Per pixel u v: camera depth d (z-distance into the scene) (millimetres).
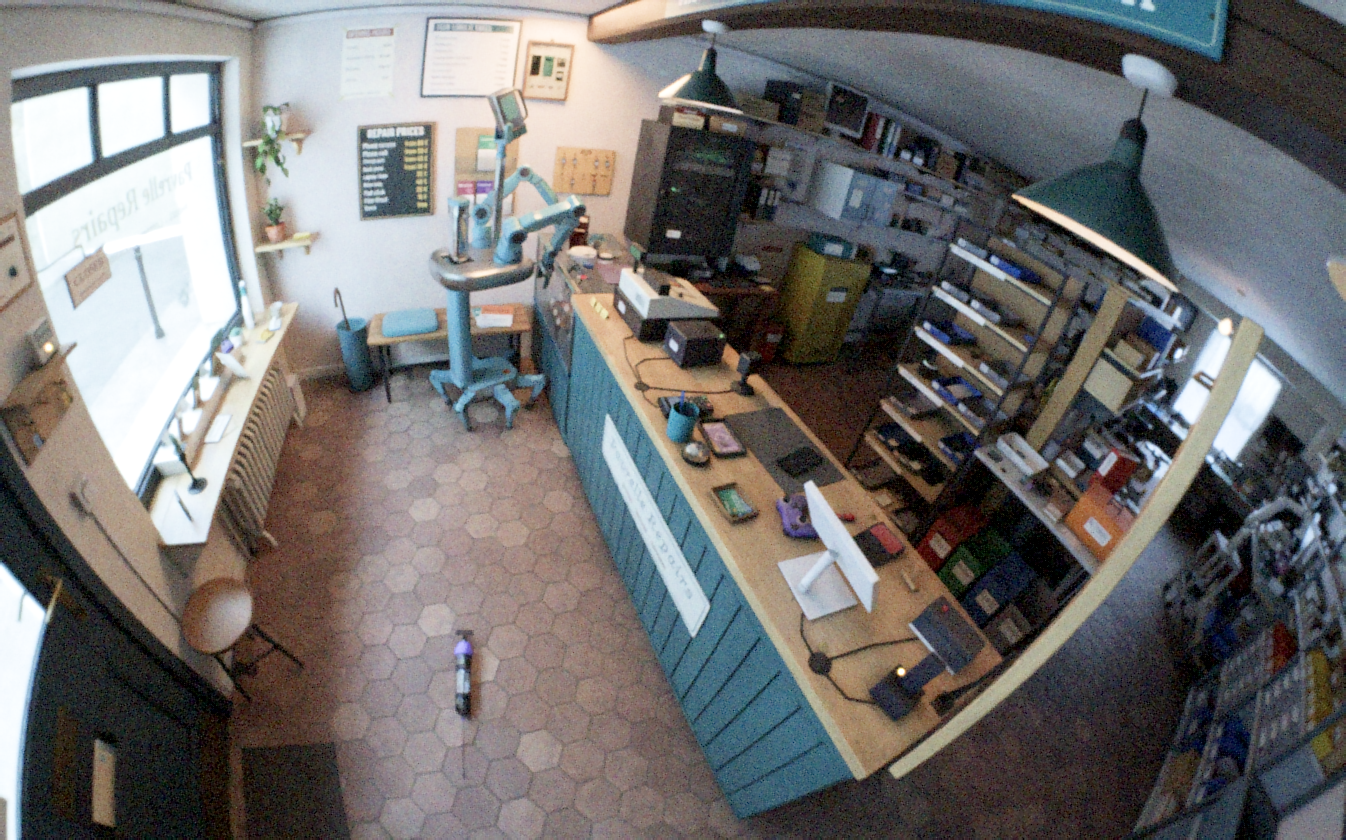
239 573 1552
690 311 1914
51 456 529
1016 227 4752
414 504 2188
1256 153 382
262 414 1829
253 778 975
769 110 2604
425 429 2629
